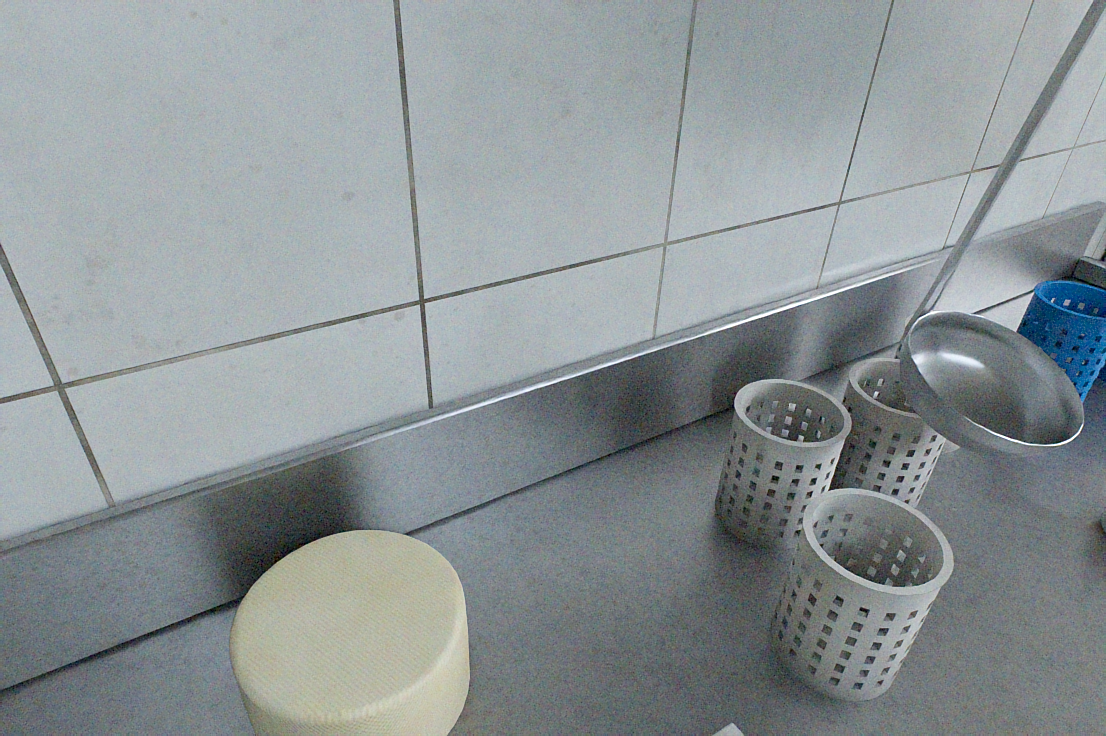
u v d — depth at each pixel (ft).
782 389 1.748
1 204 1.026
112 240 1.124
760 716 1.359
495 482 1.793
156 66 1.041
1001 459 2.027
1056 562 1.708
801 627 1.385
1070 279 3.071
